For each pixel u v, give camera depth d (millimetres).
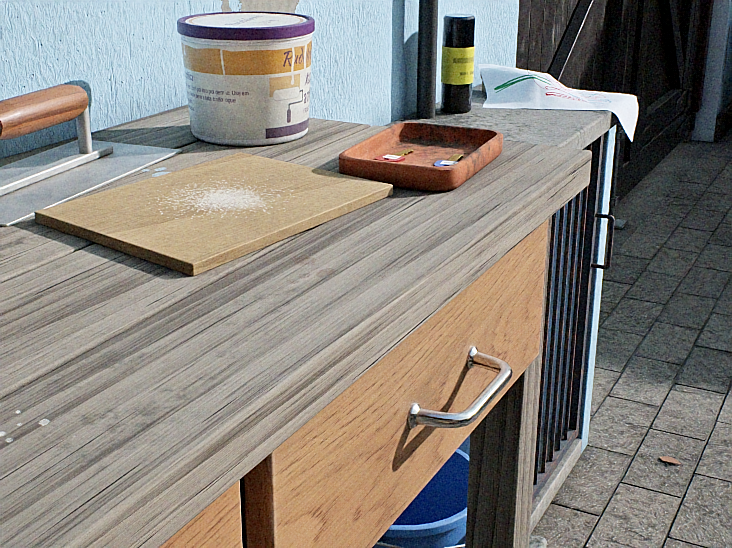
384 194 852
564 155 990
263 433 527
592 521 1927
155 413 508
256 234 737
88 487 446
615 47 3354
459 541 1511
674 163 4390
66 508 431
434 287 702
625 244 3398
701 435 2226
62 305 636
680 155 4519
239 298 648
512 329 921
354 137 1056
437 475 1663
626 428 2254
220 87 993
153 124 1107
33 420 501
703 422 2280
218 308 633
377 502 712
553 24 2849
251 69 984
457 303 787
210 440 486
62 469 459
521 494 1097
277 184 858
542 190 885
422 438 768
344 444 649
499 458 1075
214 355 570
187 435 488
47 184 880
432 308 705
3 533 414
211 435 489
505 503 1089
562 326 1889
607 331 2739
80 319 616
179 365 558
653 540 1870
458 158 946
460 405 831
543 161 969
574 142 1620
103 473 456
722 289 3026
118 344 583
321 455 623
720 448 2177
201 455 479
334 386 591
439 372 777
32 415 506
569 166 953
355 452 666
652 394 2405
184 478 470
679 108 4420
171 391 530
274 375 548
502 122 1702
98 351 574
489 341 870
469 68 1742
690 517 1939
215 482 494
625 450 2167
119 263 706
